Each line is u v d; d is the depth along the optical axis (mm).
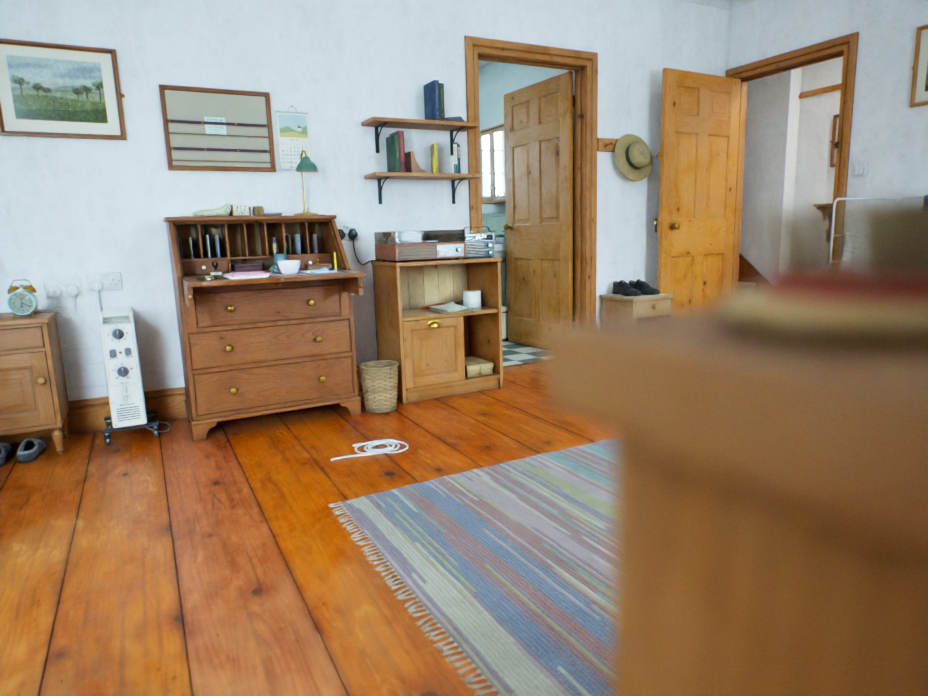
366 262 3710
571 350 181
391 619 1543
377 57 3565
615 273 4600
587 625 1488
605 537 1909
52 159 2932
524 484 2325
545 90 4549
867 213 179
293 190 3457
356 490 2330
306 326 3124
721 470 138
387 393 3313
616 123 4408
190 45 3126
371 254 3717
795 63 4329
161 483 2451
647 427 157
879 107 3883
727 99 4673
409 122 3503
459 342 3600
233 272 2990
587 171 4339
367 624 1526
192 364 2901
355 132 3568
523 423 3081
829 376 116
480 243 3643
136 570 1808
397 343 3466
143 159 3103
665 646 182
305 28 3364
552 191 4618
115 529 2070
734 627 158
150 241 3169
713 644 165
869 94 3926
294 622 1542
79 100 2942
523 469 2472
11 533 2064
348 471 2520
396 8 3575
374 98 3591
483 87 5711
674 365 146
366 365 3431
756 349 141
